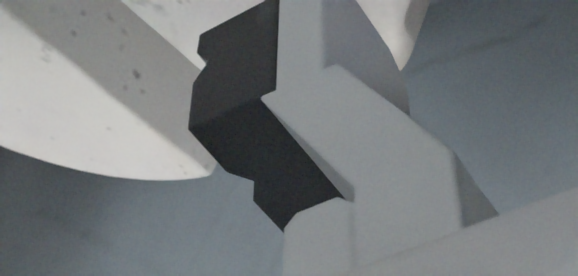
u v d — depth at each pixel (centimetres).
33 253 52.0
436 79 40.4
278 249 40.1
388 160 7.7
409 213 7.2
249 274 40.3
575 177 33.0
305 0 10.0
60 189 54.3
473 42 40.3
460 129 37.8
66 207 52.7
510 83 37.6
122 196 49.9
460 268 5.7
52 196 54.4
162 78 21.5
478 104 38.0
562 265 5.3
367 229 7.3
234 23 10.5
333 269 7.3
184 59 22.0
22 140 23.7
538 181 33.9
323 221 7.6
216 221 43.8
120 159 22.8
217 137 9.7
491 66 38.8
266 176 10.1
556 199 5.7
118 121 21.4
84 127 22.1
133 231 47.4
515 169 34.9
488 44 39.7
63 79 20.7
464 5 42.1
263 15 10.2
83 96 21.0
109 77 20.6
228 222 43.2
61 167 55.8
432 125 38.9
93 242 49.0
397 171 7.6
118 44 20.9
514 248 5.6
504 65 38.4
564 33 37.4
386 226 7.3
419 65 41.6
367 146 8.0
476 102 38.1
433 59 41.2
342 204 7.6
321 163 8.9
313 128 8.5
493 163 35.7
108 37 20.8
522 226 5.7
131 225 47.8
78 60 20.2
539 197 33.5
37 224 53.6
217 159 9.9
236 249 41.8
